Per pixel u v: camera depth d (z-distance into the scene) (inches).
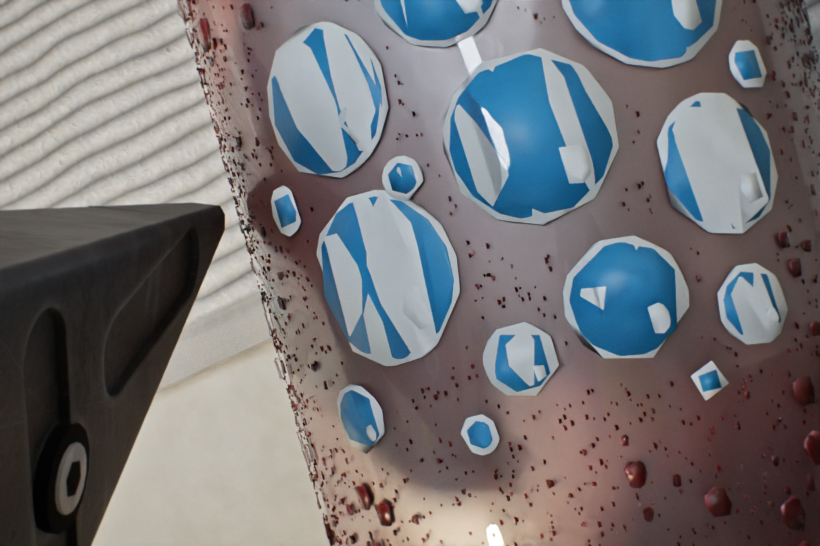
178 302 4.25
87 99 6.85
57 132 6.85
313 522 6.47
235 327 6.52
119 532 6.66
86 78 6.86
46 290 2.92
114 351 3.60
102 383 3.43
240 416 6.62
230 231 6.59
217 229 4.62
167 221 4.03
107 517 6.69
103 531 6.68
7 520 2.83
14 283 2.74
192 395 6.69
